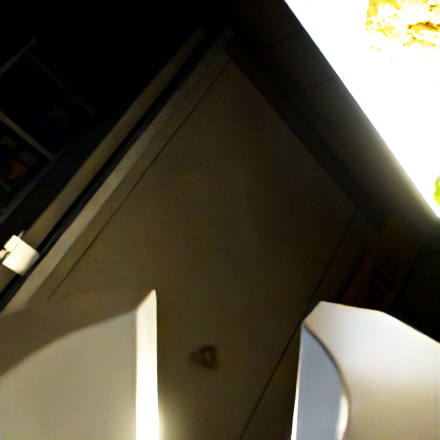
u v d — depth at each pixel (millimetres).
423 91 222
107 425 73
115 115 1547
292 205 1670
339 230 1816
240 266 1531
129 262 1302
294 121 1676
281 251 1637
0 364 51
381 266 1871
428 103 227
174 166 1388
